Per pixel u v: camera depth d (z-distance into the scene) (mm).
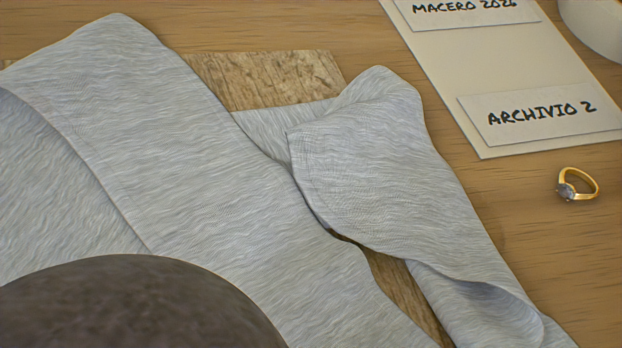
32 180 398
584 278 449
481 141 492
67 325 150
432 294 407
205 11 506
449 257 424
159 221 398
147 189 409
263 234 410
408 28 538
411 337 396
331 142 436
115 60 448
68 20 476
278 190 421
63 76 427
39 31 466
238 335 161
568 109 525
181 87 458
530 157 495
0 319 153
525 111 515
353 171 437
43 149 411
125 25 467
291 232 415
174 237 395
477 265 422
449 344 402
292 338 380
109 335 150
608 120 527
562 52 560
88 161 411
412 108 466
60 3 482
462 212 446
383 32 533
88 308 153
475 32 552
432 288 407
